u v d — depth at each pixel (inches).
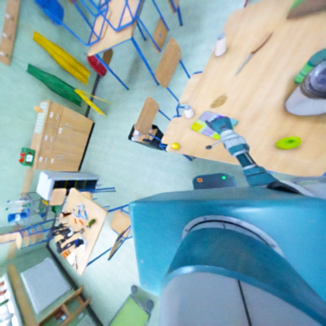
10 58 63.83
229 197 4.84
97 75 100.25
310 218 3.30
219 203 4.49
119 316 56.75
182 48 64.67
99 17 55.09
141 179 74.48
